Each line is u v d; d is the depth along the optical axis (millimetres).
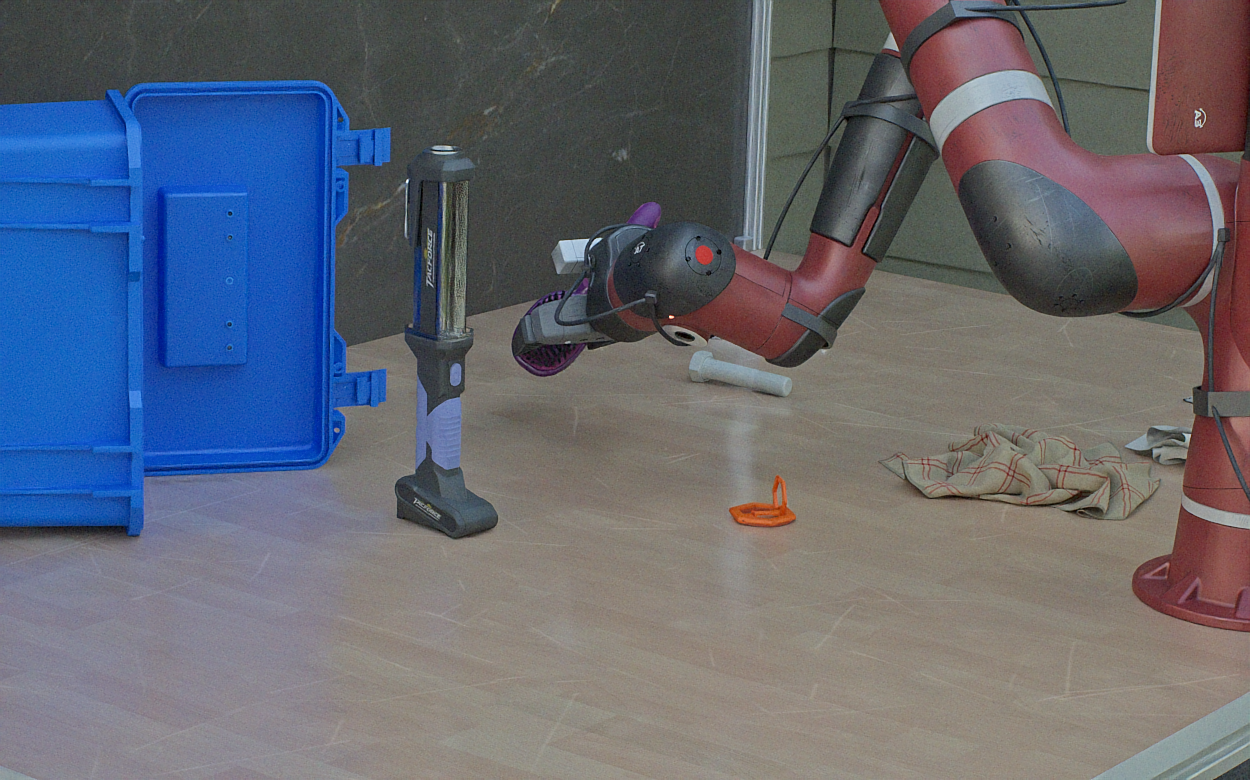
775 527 2995
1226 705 2565
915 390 3504
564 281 3902
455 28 3653
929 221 4822
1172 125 2697
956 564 2902
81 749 2388
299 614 2708
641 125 3966
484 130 3728
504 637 2669
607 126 3912
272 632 2661
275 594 2757
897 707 2536
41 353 2830
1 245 2797
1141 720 2523
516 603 2756
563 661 2616
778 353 3048
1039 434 3257
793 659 2639
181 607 2715
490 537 2936
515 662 2610
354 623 2690
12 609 2693
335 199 3064
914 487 3138
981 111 2753
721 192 4127
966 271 4807
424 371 2930
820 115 4867
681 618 2731
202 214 3038
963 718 2516
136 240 2802
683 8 3989
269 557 2856
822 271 3040
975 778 2392
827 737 2467
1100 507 3046
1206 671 2639
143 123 3026
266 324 3109
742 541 2949
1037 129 2741
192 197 3032
